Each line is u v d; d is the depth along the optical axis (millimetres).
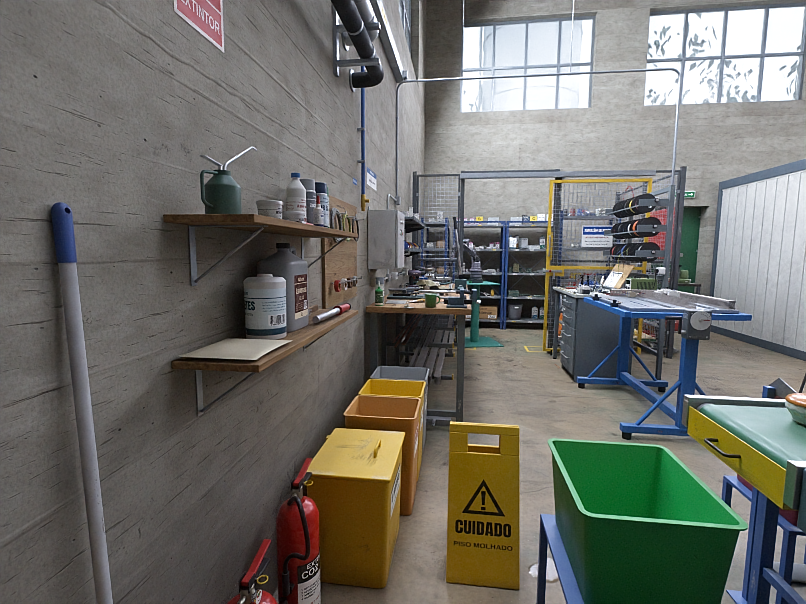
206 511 1149
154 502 950
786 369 4747
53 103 697
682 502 1254
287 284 1327
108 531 825
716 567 1023
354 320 2724
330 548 1616
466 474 1694
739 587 1631
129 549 880
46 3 682
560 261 5271
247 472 1370
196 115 1070
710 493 1134
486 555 1639
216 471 1193
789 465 958
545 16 7028
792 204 5388
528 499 2206
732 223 6573
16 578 654
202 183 961
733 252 6534
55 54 698
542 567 1494
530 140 7219
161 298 958
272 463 1554
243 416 1337
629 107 6962
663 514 1352
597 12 6894
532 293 7488
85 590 777
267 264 1319
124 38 839
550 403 3621
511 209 7382
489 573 1628
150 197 918
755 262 6042
